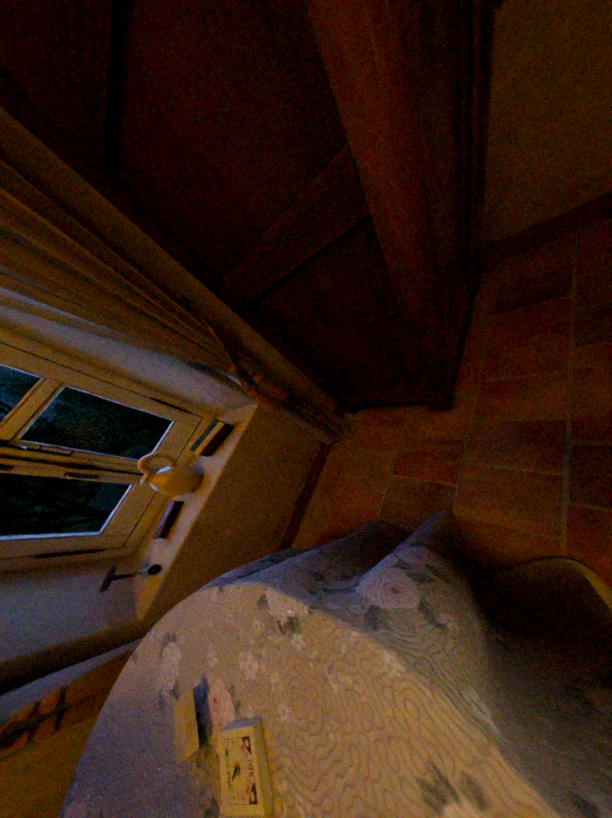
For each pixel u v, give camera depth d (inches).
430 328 20.19
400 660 6.32
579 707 7.39
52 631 19.06
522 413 28.85
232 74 9.43
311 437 41.84
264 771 6.56
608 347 26.72
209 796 7.28
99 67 9.94
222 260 18.50
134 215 16.24
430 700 5.43
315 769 6.04
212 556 28.50
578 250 34.79
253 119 10.53
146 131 11.83
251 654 8.77
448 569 11.80
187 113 10.84
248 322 25.39
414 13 8.20
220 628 10.32
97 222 16.64
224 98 10.12
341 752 5.90
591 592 15.14
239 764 6.84
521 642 11.13
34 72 10.55
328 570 13.35
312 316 22.38
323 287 18.72
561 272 34.76
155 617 23.97
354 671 6.55
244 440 29.90
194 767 8.02
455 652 6.79
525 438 27.39
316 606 8.51
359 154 10.63
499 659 9.17
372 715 5.87
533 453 26.23
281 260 16.95
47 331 20.31
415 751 5.16
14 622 18.72
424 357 24.03
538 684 8.37
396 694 5.79
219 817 6.84
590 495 21.98
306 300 20.54
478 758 4.63
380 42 7.99
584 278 32.23
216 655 9.74
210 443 30.06
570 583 17.37
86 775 11.00
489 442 29.57
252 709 7.76
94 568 27.01
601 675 8.63
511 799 4.21
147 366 24.46
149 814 8.19
